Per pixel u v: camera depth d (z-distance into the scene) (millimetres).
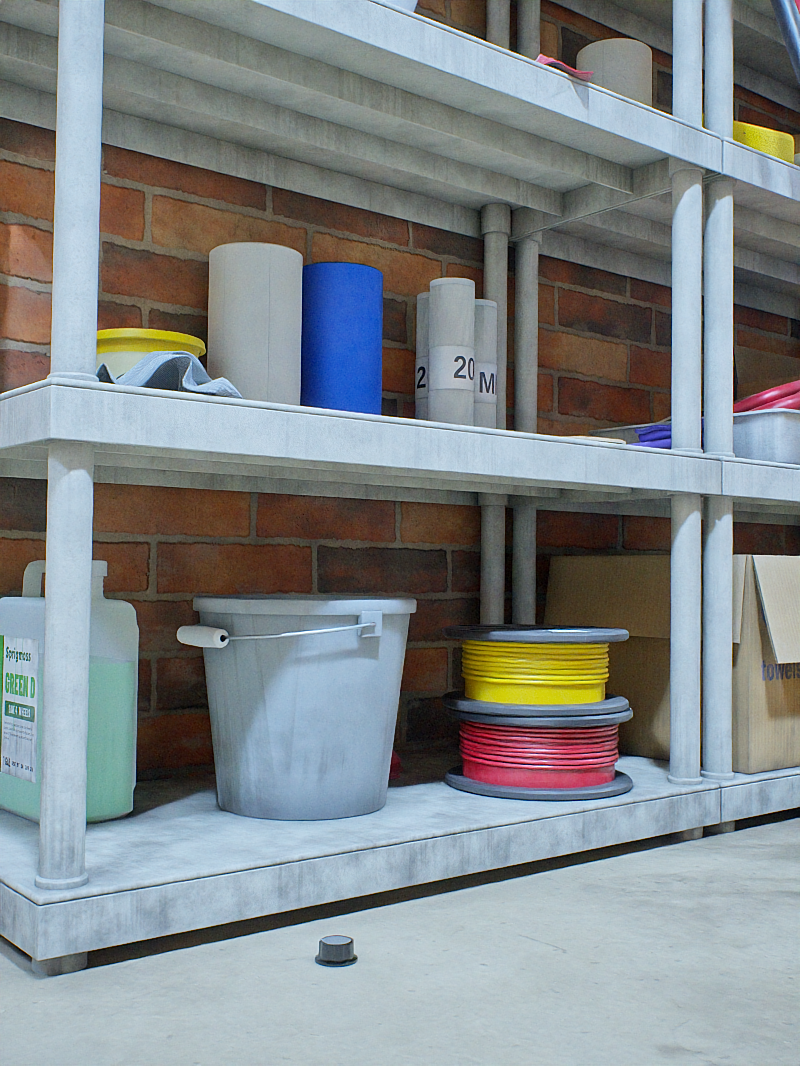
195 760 1540
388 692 1299
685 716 1503
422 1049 826
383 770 1311
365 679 1266
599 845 1367
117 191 1488
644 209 1841
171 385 1110
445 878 1219
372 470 1356
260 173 1604
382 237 1755
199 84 1380
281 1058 808
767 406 1735
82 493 993
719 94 1577
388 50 1195
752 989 954
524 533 1848
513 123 1497
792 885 1279
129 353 1320
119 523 1480
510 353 1917
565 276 2003
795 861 1387
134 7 1179
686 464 1484
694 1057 818
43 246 1426
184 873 1032
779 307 2372
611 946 1061
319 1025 867
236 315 1437
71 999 913
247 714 1256
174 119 1497
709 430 1567
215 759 1314
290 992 935
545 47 1984
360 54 1303
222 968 989
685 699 1504
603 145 1569
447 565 1822
